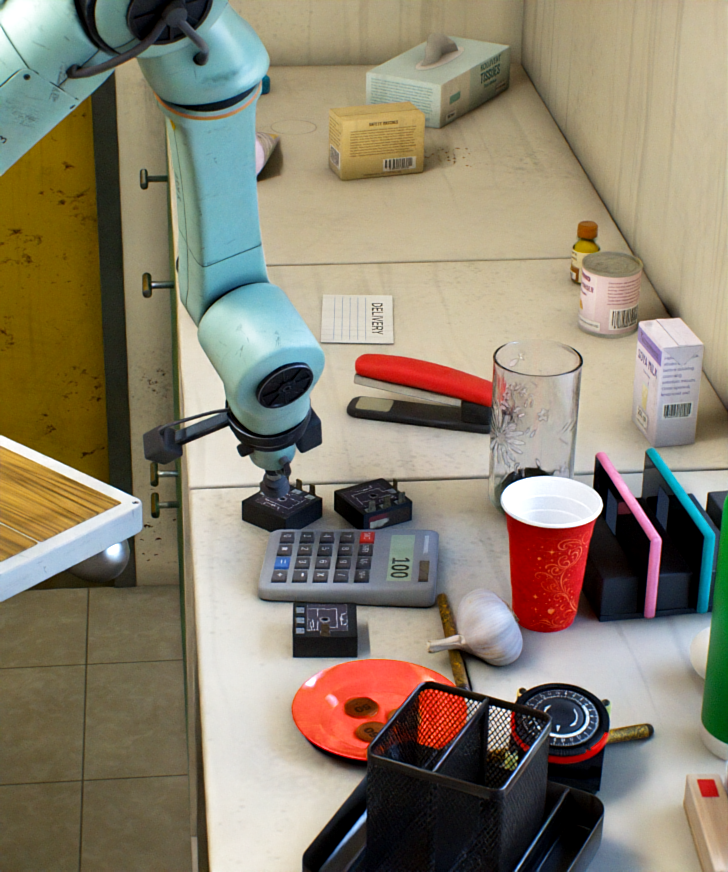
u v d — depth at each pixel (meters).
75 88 1.337
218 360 1.580
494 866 1.357
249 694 1.552
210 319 1.585
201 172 1.476
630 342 2.147
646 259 2.323
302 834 1.403
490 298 2.246
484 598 1.583
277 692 1.555
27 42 1.302
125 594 3.376
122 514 1.646
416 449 1.919
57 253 3.207
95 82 1.342
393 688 1.550
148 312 3.180
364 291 2.258
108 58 1.328
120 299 3.161
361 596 1.664
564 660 1.602
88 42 1.310
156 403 3.253
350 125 2.544
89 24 1.295
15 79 1.311
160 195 3.096
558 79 2.785
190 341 2.130
